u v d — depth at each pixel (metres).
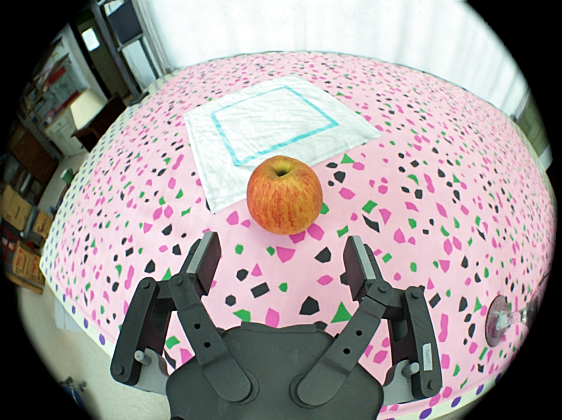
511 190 0.176
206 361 0.050
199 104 0.355
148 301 0.072
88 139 1.011
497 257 0.137
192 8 0.357
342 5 0.319
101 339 0.141
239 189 0.227
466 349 0.098
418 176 0.213
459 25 0.192
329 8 0.339
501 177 0.193
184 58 0.536
